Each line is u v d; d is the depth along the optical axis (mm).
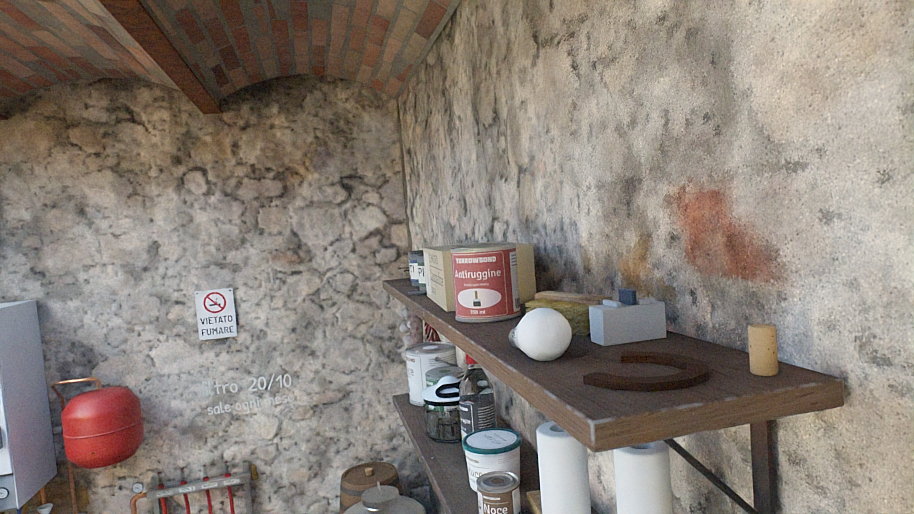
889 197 466
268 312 2658
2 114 2343
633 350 663
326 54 2350
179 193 2545
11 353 2184
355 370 2768
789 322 575
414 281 1552
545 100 1109
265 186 2626
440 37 1866
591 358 642
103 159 2462
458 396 1373
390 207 2769
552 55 1043
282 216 2652
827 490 550
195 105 2369
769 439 597
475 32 1497
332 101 2687
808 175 543
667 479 657
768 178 589
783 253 575
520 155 1266
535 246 1228
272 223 2640
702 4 656
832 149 512
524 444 1346
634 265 850
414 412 1638
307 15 1923
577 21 953
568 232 1067
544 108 1119
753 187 609
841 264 516
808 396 498
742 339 647
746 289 630
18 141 2379
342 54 2331
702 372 528
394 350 2814
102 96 2446
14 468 2138
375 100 2733
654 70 757
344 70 2551
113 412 2269
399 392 2824
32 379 2321
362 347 2768
